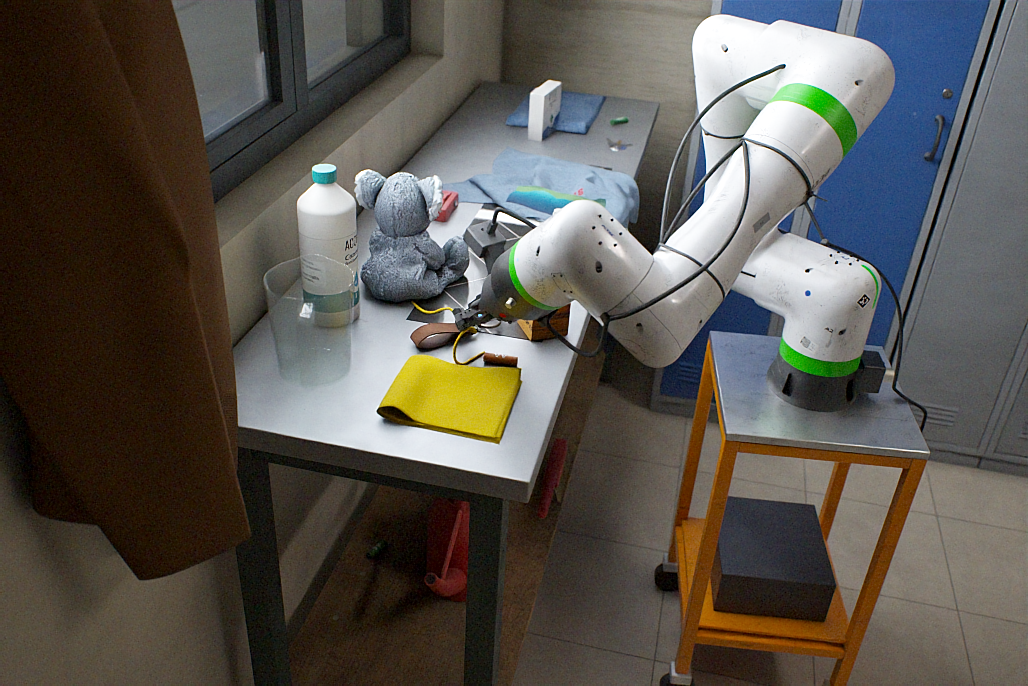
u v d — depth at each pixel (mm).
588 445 2599
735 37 1324
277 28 1535
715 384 1699
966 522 2411
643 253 1127
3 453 941
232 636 1560
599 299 1119
